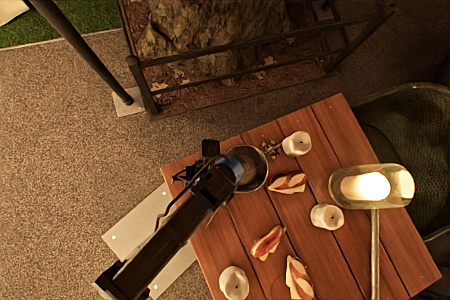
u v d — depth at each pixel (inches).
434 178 42.73
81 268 51.71
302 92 67.21
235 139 31.59
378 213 30.87
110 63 61.78
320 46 70.50
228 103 63.71
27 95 57.54
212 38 55.98
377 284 29.14
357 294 29.59
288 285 28.44
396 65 73.23
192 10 50.15
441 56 76.18
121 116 59.40
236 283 25.65
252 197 30.33
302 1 72.96
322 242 30.33
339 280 29.65
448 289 50.54
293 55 68.70
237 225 29.41
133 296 14.96
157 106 60.38
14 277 49.84
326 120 33.86
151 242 15.93
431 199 42.19
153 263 15.63
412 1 79.30
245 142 31.69
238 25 53.25
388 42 74.61
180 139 60.12
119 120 59.14
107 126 58.47
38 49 60.13
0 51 58.82
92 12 64.04
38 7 26.62
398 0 78.61
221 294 27.62
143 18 65.01
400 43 75.13
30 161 54.69
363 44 73.23
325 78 69.09
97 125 58.22
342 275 29.82
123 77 61.47
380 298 29.82
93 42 62.34
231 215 29.56
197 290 53.73
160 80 61.91
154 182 57.24
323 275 29.53
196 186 17.22
